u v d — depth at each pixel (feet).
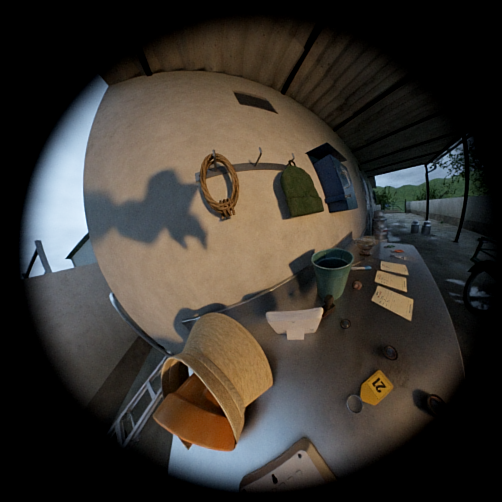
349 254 0.772
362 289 0.689
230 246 0.942
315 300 0.971
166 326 0.677
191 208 0.724
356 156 3.192
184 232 0.737
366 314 0.424
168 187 0.550
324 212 1.416
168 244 0.676
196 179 0.657
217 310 0.952
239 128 0.623
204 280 0.882
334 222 1.593
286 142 0.929
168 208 0.610
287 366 0.368
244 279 1.048
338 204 1.201
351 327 0.425
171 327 0.713
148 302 0.568
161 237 0.627
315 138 1.164
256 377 0.253
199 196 0.730
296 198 0.887
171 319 0.719
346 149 2.221
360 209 2.722
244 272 1.036
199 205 0.752
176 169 0.528
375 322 0.303
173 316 0.734
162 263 0.662
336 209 1.288
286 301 1.158
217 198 0.809
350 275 1.017
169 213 0.627
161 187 0.508
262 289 1.153
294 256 1.256
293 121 0.852
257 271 1.090
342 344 0.346
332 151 0.828
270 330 0.789
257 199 0.962
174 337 0.724
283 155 0.963
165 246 0.662
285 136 0.894
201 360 0.234
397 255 0.604
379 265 0.768
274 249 1.127
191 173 0.623
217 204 0.664
